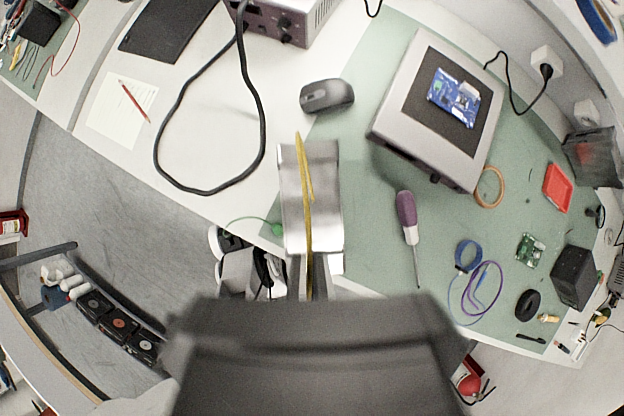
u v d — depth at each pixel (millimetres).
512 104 410
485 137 365
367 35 409
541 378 710
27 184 1351
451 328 68
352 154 433
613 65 77
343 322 75
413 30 405
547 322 468
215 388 52
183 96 426
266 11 313
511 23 308
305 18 304
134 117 429
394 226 444
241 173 431
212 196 445
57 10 378
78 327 1473
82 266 1408
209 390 51
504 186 424
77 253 1399
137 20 387
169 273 1394
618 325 402
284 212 275
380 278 454
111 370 1508
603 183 318
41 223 1384
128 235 1376
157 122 431
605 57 77
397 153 406
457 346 68
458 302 459
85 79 418
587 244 445
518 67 406
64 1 338
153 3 383
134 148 436
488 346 1236
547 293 459
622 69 76
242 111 429
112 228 1373
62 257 1217
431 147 369
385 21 404
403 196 407
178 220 1362
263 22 351
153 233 1371
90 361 1512
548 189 408
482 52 406
